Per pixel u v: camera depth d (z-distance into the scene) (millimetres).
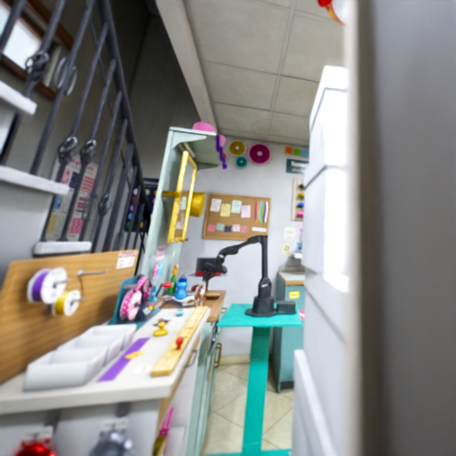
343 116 596
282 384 2189
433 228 123
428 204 129
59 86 779
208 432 1673
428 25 141
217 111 2566
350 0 255
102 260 970
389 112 185
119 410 600
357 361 163
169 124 3012
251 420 1306
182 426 1148
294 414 601
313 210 634
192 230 2800
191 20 1486
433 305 119
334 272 495
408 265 143
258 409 1322
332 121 588
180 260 2700
